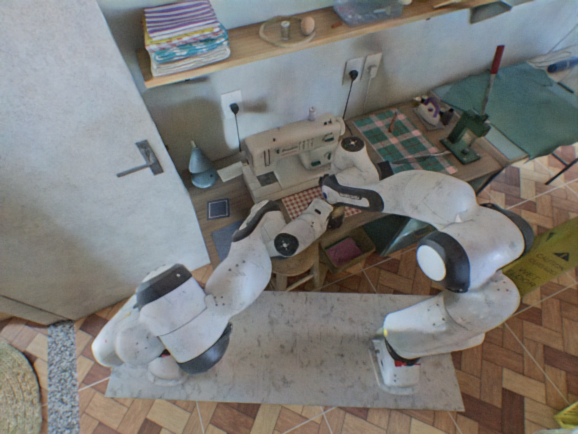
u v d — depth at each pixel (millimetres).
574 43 1838
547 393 1501
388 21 982
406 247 1939
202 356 528
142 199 1186
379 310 1139
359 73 1353
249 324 1119
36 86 726
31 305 1482
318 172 1207
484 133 1220
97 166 977
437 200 568
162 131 1193
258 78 1170
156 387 1015
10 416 1477
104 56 739
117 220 1218
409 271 1852
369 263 1884
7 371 1582
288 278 1840
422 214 611
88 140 893
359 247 1931
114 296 1693
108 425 1458
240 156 1374
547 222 2021
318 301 1161
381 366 1020
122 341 539
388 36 1251
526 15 1474
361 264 1881
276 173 1208
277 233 795
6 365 1598
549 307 1724
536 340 1632
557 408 1467
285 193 1212
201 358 528
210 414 1476
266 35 948
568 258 1212
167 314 516
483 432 1422
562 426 1410
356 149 846
